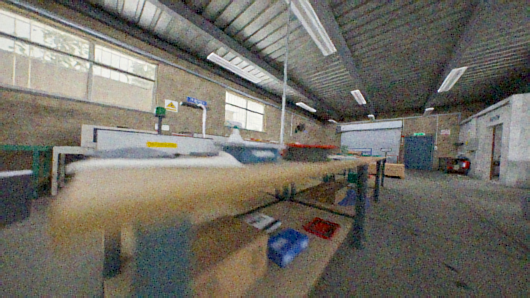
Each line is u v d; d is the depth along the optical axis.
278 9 2.291
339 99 6.023
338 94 5.552
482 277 0.775
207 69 3.773
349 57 3.174
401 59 3.391
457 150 6.135
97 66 2.531
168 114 3.233
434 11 2.271
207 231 0.570
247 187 0.162
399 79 4.287
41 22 2.103
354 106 6.871
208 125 3.928
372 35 2.734
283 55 3.384
